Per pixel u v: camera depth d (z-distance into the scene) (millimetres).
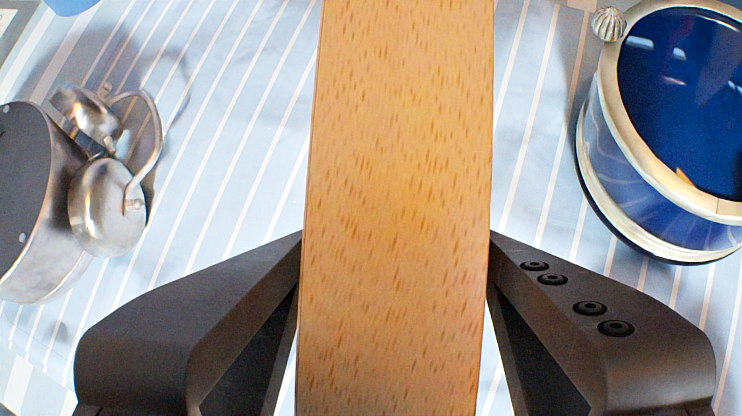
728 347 217
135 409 72
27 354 278
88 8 366
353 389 116
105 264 286
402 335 116
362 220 118
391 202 118
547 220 254
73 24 368
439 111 118
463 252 116
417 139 118
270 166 288
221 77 314
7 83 362
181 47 330
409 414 114
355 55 121
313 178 119
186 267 276
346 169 119
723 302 224
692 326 75
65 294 284
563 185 258
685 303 228
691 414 68
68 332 276
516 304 111
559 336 87
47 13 382
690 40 192
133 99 322
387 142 119
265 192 283
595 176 220
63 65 353
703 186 172
